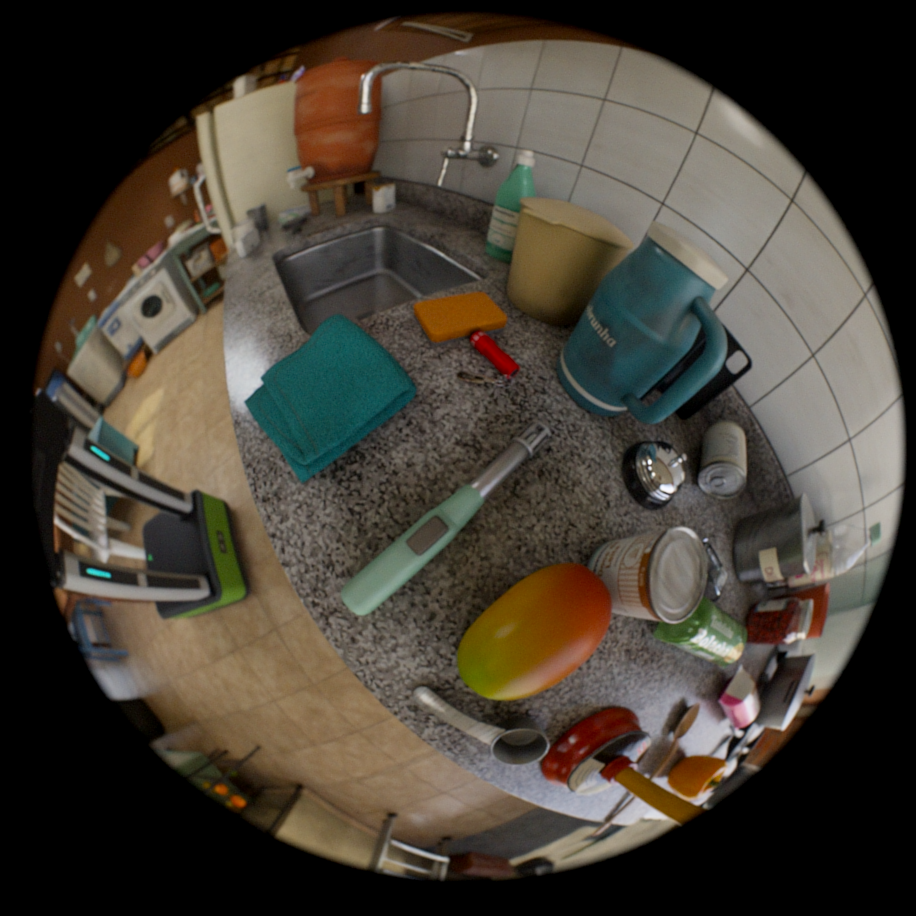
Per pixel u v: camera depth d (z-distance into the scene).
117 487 0.276
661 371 0.198
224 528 0.765
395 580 0.161
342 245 0.510
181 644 0.501
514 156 0.284
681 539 0.142
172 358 1.210
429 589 0.187
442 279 0.510
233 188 0.315
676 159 0.110
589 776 0.074
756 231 0.096
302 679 0.657
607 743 0.096
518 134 0.234
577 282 0.265
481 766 0.110
